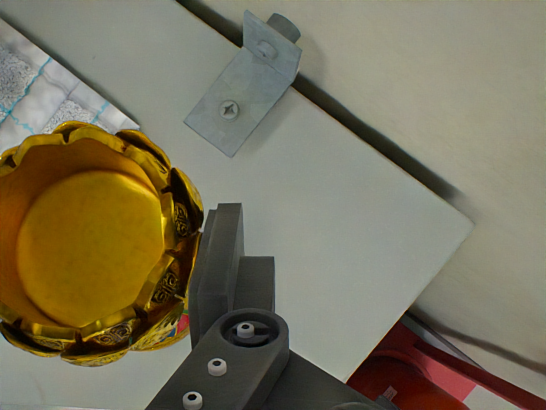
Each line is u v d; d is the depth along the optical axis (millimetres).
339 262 330
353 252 330
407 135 319
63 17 353
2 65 352
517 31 180
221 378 90
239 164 338
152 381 343
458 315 741
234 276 119
